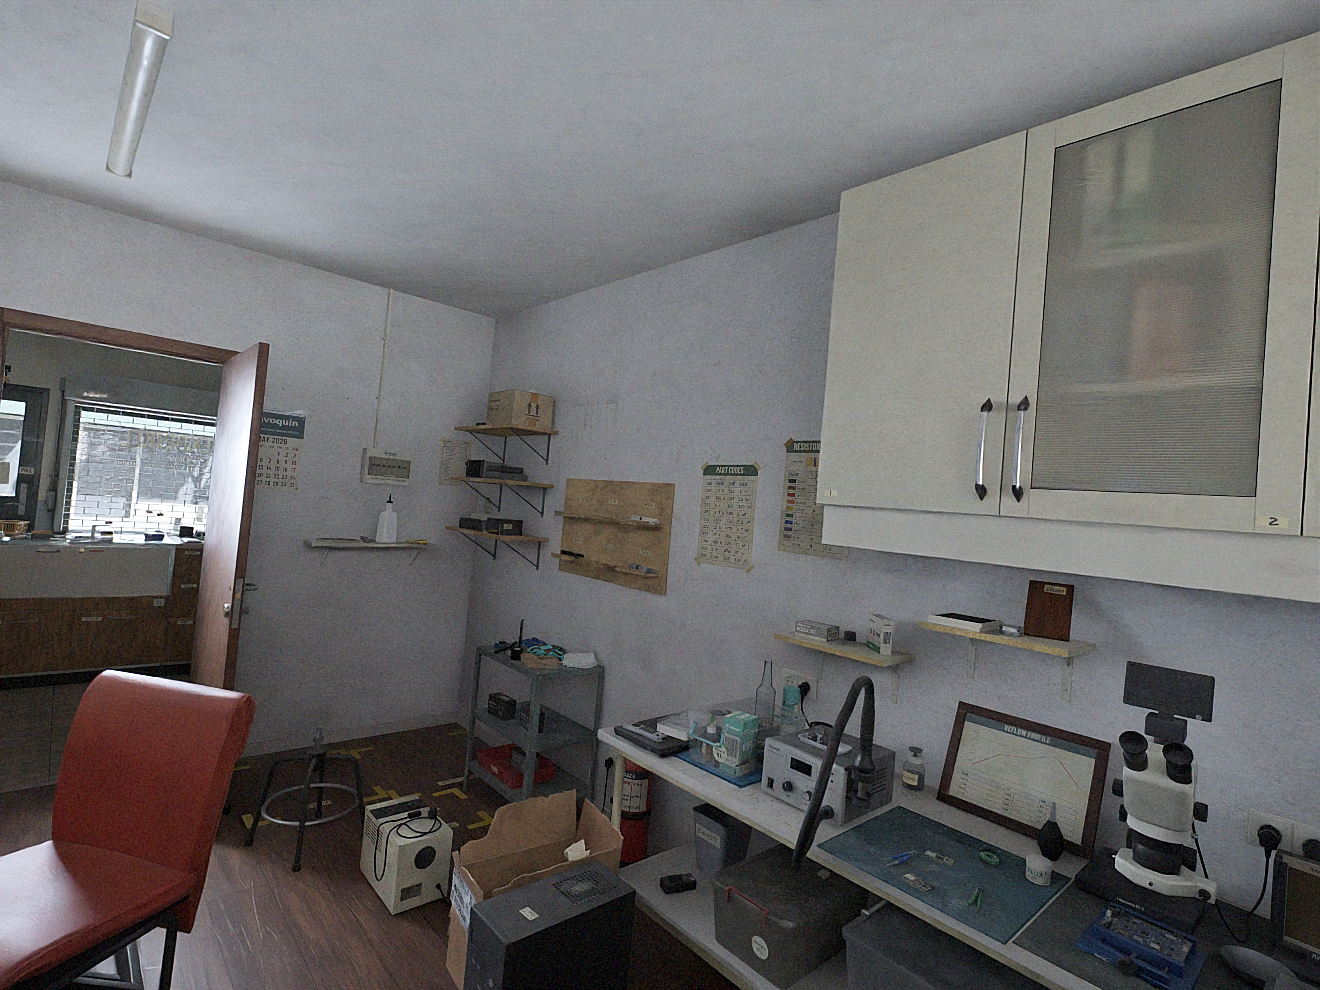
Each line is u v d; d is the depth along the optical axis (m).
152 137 2.318
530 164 2.275
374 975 2.029
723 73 1.713
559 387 3.718
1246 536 1.295
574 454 3.553
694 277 2.969
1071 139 1.561
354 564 3.825
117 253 3.069
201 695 1.823
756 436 2.625
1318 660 1.417
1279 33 1.424
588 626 3.334
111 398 6.403
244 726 1.811
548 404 3.667
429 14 1.592
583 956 1.779
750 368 2.678
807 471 2.428
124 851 1.754
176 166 2.529
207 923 2.194
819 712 2.309
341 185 2.568
